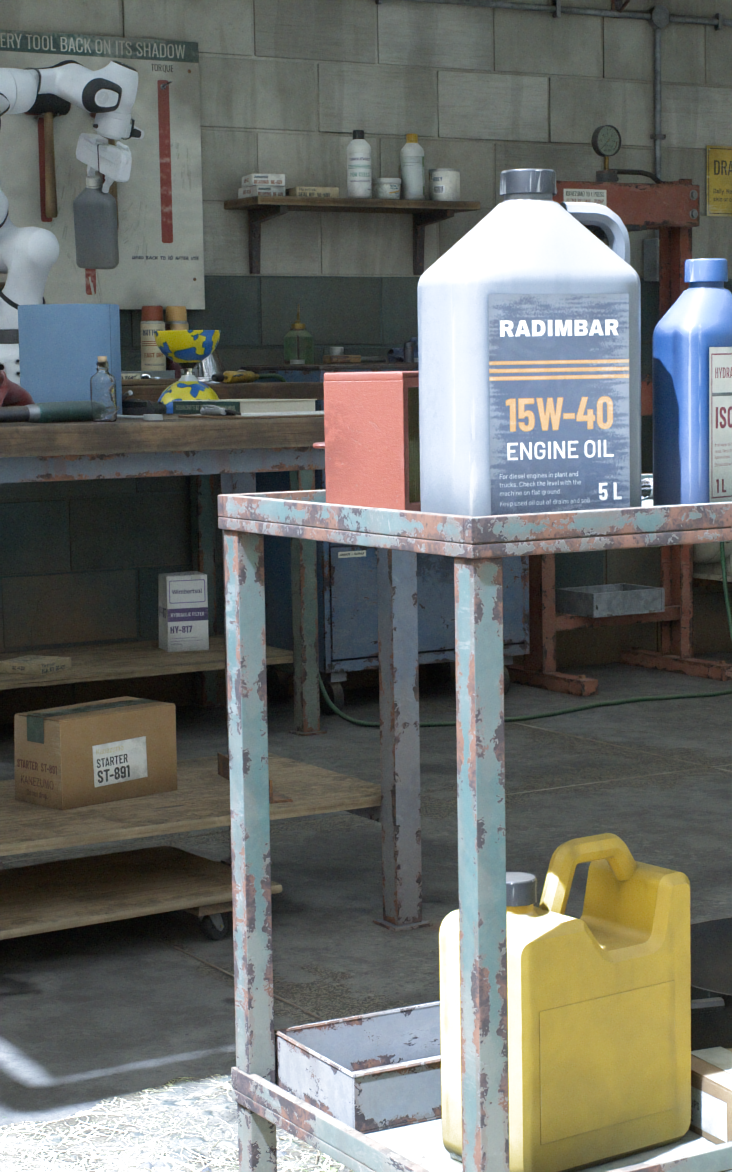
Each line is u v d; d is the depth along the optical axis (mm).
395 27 6540
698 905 3924
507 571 6298
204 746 5651
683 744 5565
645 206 6568
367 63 6505
